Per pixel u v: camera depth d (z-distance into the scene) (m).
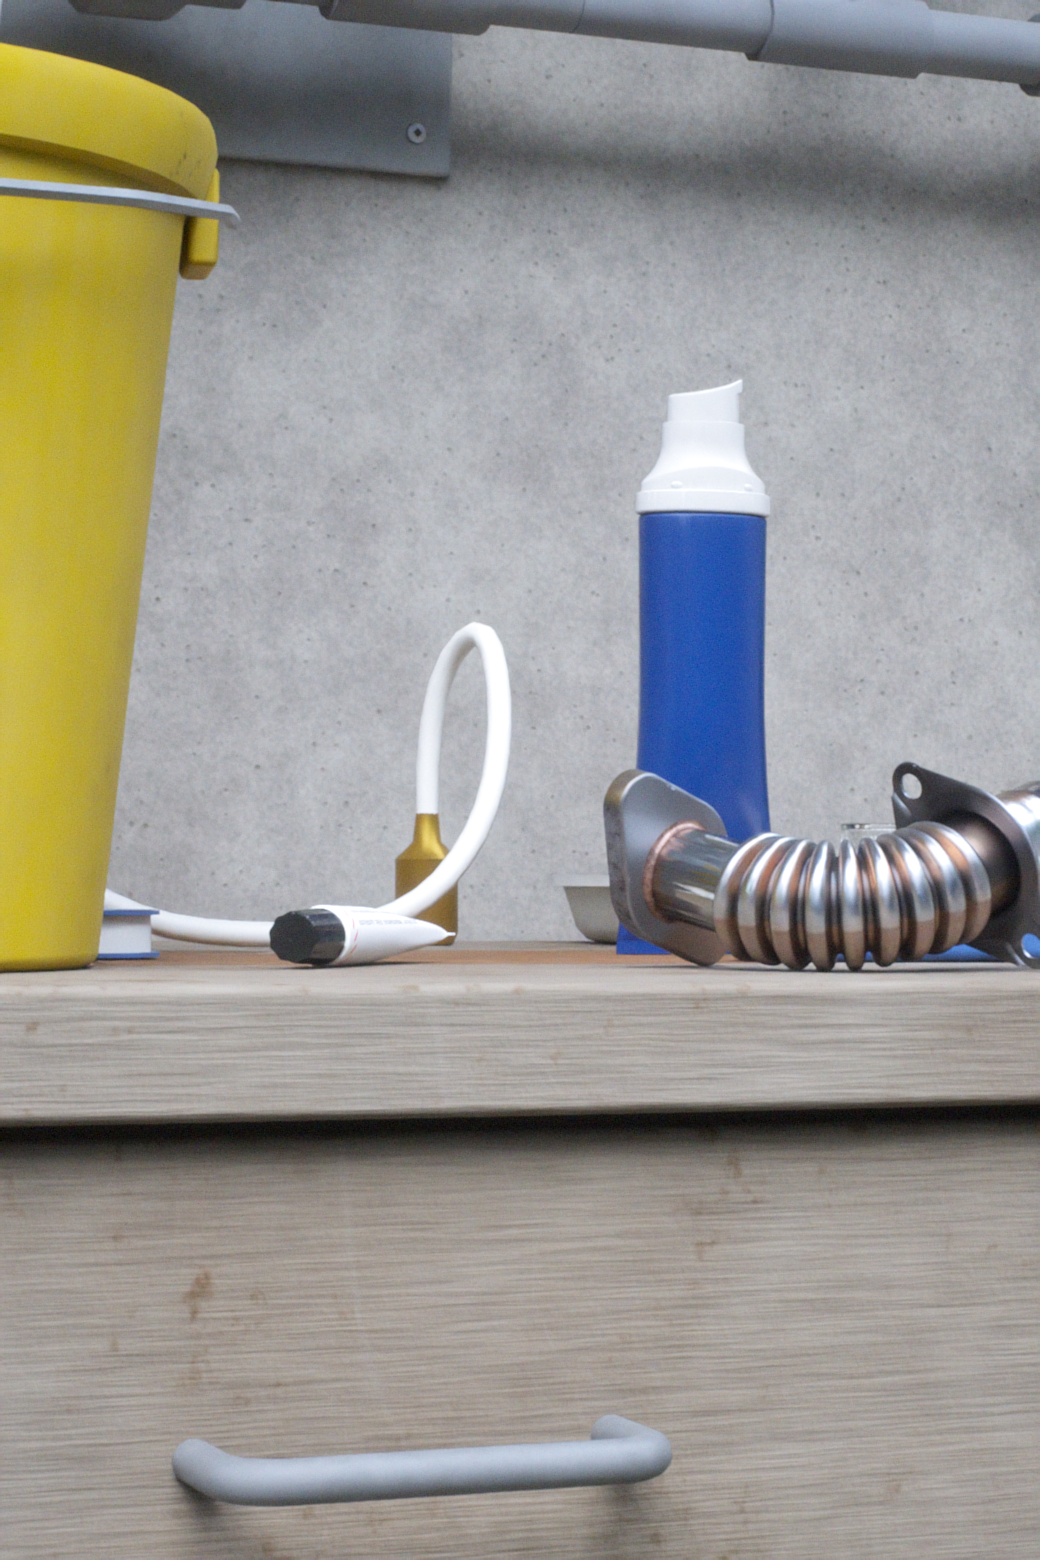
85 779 0.826
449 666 1.163
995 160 1.373
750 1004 0.782
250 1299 0.747
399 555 1.270
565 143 1.300
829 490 1.340
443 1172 0.765
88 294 0.806
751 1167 0.794
